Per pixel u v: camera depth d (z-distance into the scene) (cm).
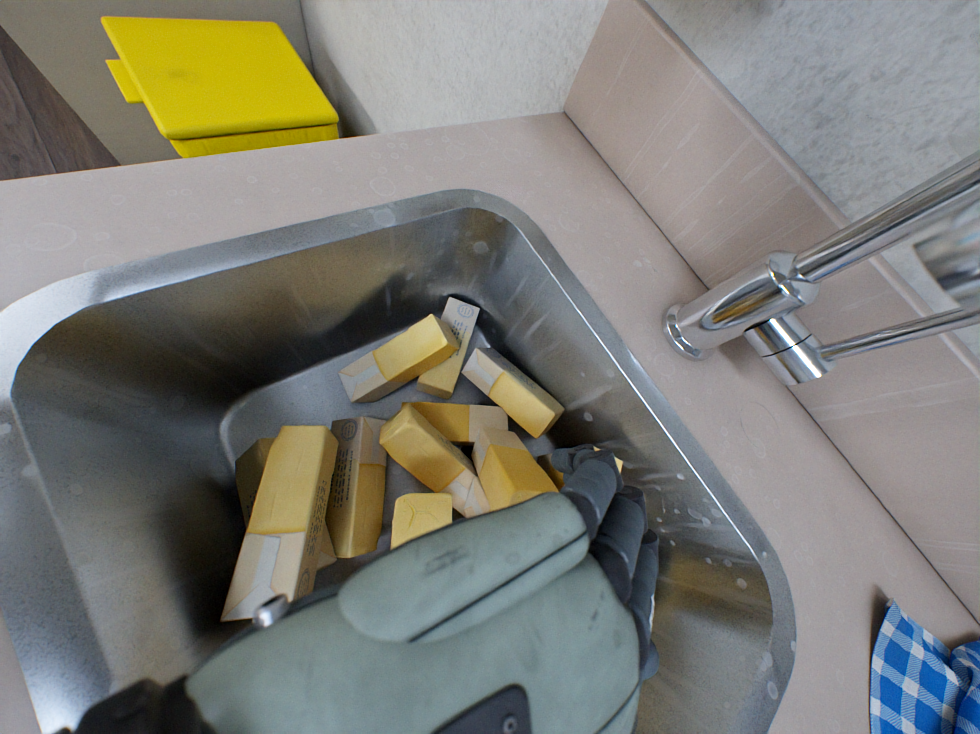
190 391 23.2
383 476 27.2
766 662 19.1
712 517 23.0
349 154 23.9
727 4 23.0
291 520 18.7
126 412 18.6
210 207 19.2
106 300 15.6
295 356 28.4
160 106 55.7
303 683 5.3
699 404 25.5
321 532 21.2
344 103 85.9
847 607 22.8
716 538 23.6
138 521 15.8
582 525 8.3
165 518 17.4
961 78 17.4
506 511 8.4
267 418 28.4
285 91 65.3
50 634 11.5
